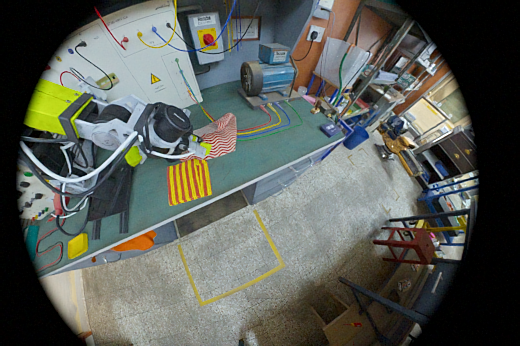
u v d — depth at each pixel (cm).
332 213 109.1
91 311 57.8
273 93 49.2
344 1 31.3
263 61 36.6
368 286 76.3
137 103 14.6
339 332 45.4
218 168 35.3
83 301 60.2
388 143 130.7
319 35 48.4
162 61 29.0
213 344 61.2
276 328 67.9
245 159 36.6
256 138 39.9
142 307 69.5
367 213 107.4
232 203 113.7
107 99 27.9
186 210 30.2
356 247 93.6
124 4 15.0
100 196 24.3
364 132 125.6
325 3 31.0
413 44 42.6
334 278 83.4
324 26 44.0
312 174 127.5
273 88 44.7
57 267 18.5
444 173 86.1
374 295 47.3
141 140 13.3
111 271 79.5
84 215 27.5
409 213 103.8
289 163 36.7
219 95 52.7
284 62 35.0
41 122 5.8
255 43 44.9
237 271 89.4
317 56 62.9
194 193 30.6
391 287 59.8
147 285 78.9
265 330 67.5
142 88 32.6
